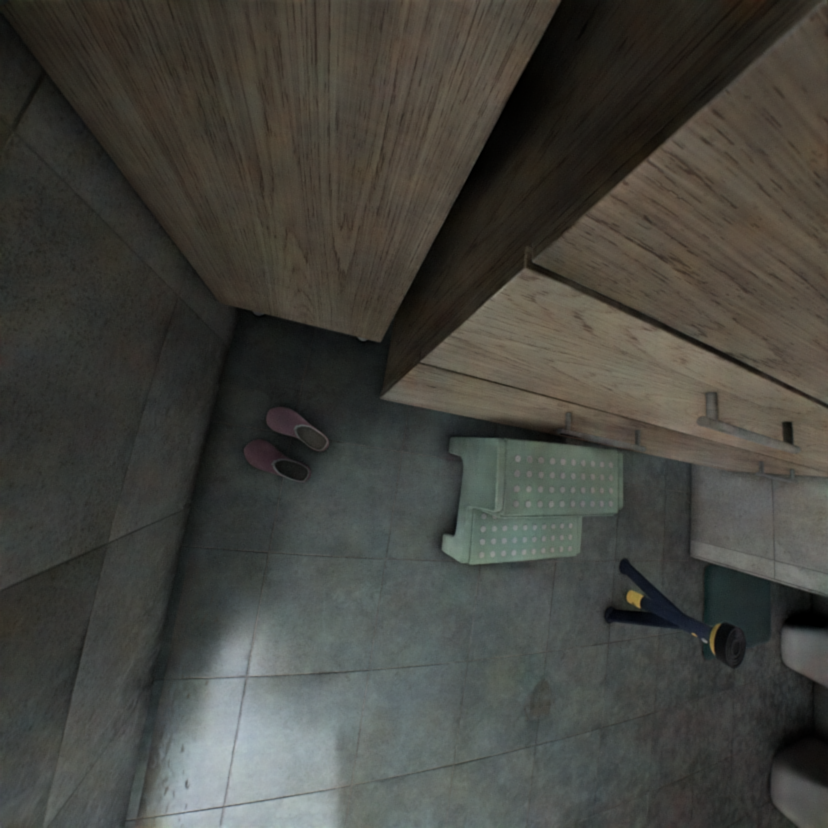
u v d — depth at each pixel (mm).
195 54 171
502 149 228
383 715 669
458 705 731
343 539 690
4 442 217
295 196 277
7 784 254
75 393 276
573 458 626
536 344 250
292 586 642
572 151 138
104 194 261
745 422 377
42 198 209
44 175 206
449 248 328
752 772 1105
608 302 177
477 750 733
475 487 633
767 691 1193
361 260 366
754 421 365
